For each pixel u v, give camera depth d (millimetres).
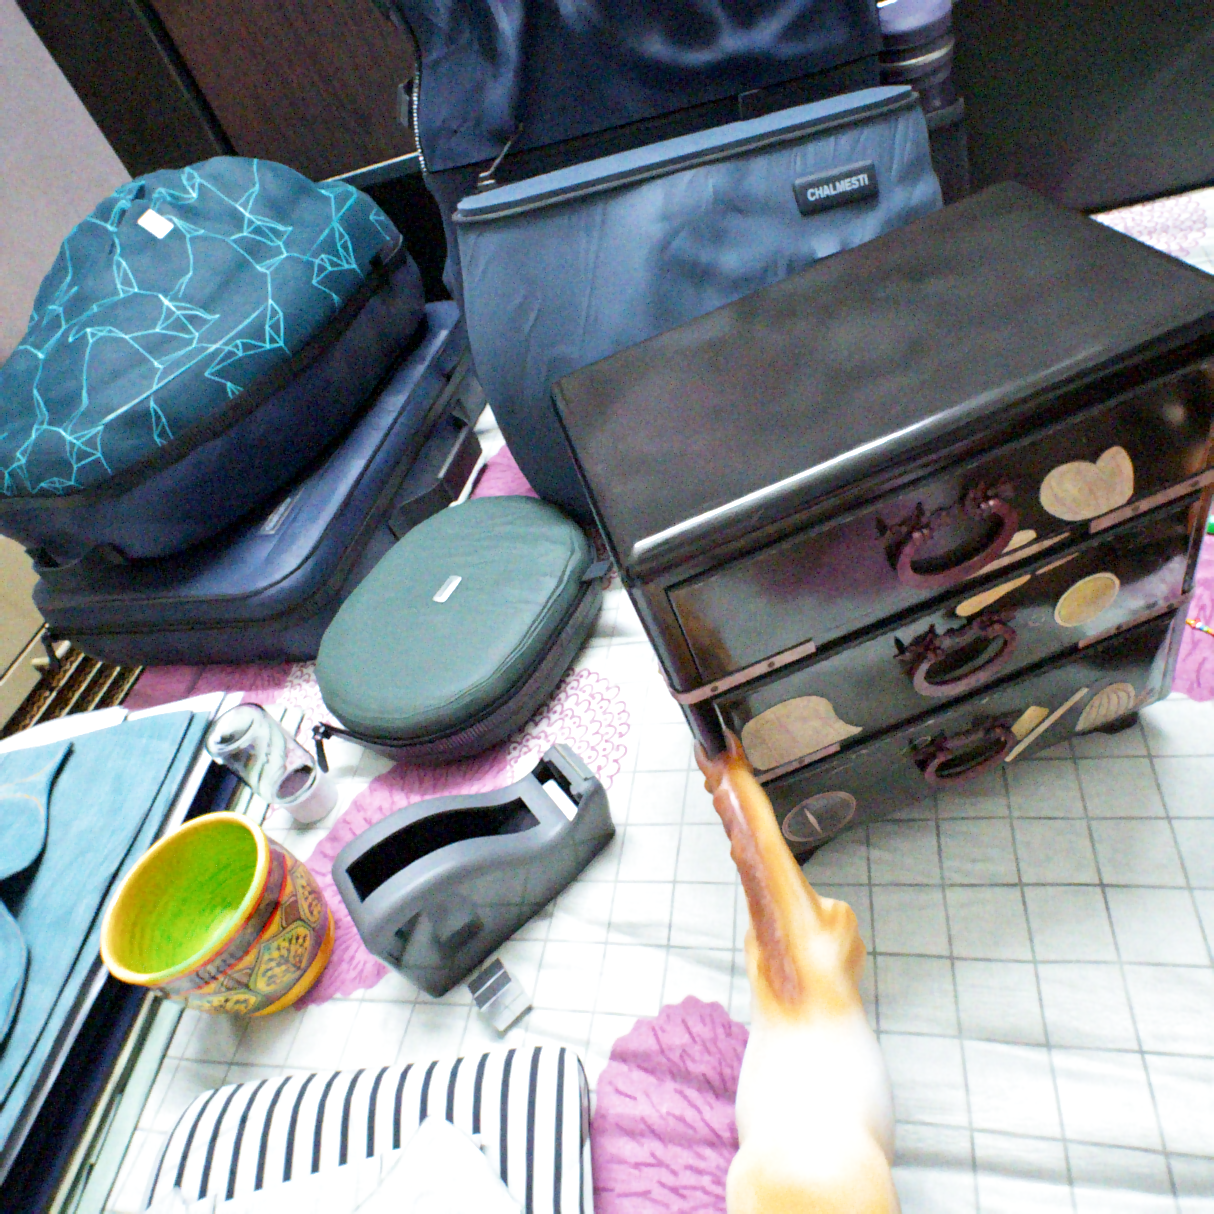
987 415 270
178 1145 413
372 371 732
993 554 298
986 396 271
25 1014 438
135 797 534
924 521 281
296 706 643
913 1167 341
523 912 454
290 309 642
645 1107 385
